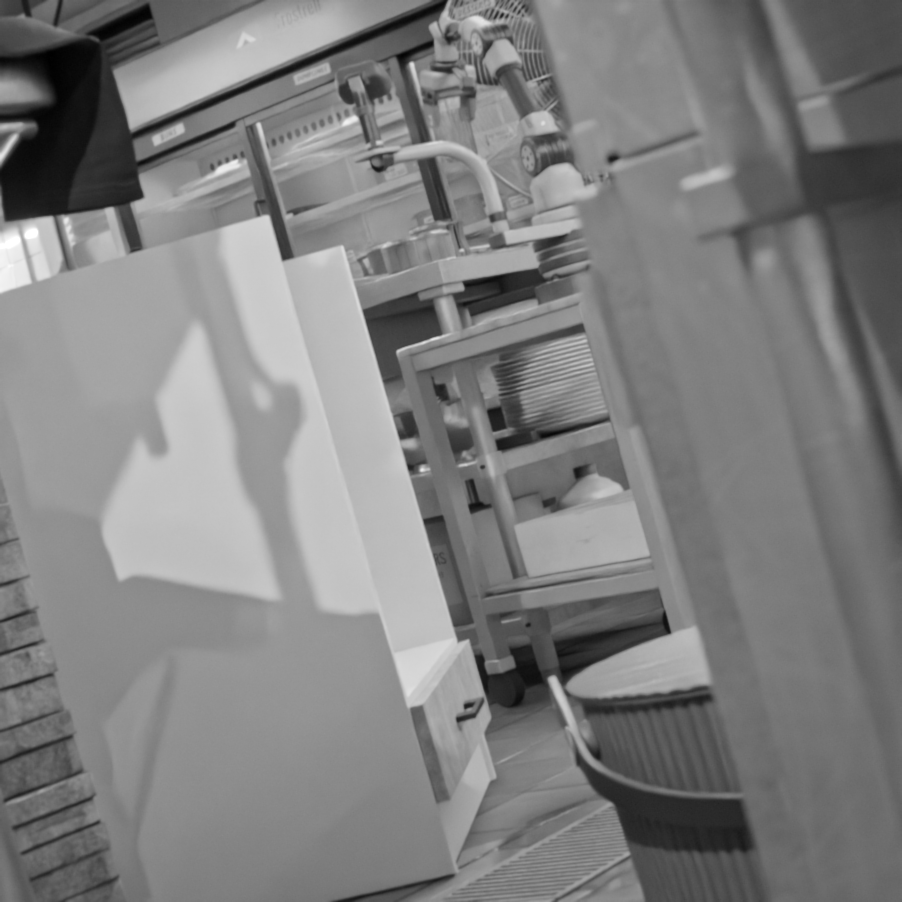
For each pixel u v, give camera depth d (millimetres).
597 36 610
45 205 1701
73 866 2056
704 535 624
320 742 2446
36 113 1663
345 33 6238
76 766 2094
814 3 568
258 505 2443
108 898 2084
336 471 2433
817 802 612
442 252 3890
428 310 4634
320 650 2442
